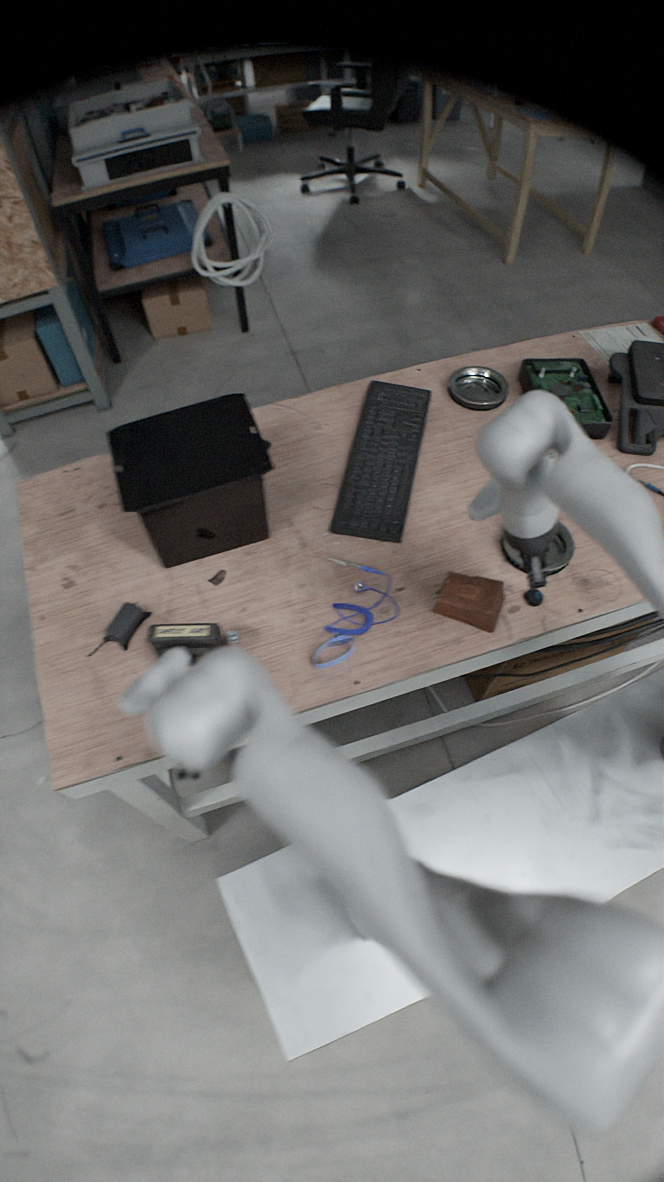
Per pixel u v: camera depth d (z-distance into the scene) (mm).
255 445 973
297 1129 1352
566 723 1042
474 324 2557
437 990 276
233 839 1680
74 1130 1388
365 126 2734
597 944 253
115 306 2895
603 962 247
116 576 1103
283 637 1011
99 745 959
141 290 2938
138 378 2601
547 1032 240
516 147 3485
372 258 2871
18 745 1874
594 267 2719
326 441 1198
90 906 1637
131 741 956
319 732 1792
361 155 3499
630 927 252
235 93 3654
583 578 1003
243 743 1011
